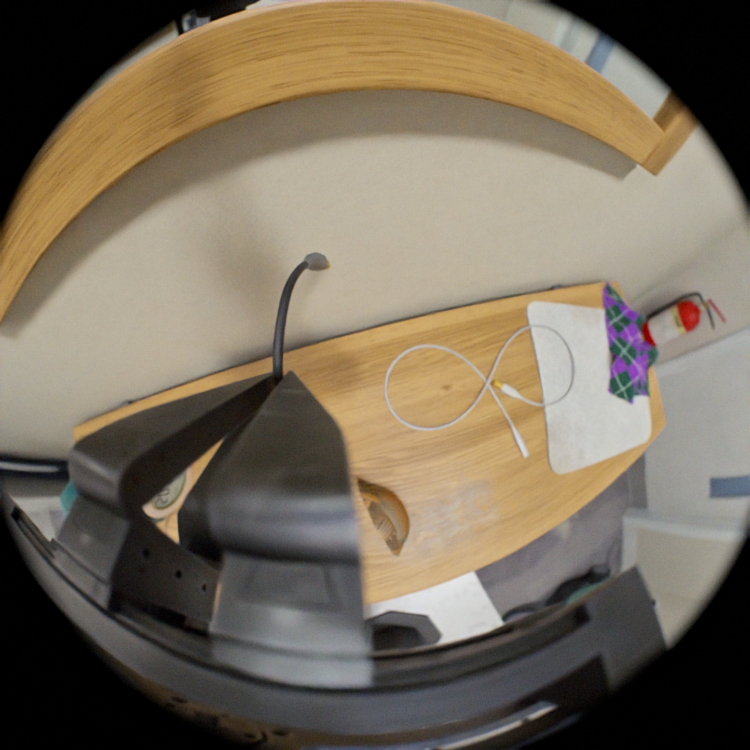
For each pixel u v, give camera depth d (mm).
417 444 280
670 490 657
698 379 523
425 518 257
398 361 303
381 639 317
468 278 290
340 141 97
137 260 108
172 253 121
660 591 423
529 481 271
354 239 179
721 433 369
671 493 645
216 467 63
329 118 81
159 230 100
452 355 308
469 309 325
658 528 638
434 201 157
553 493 267
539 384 304
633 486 955
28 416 141
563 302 341
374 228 173
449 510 260
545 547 925
